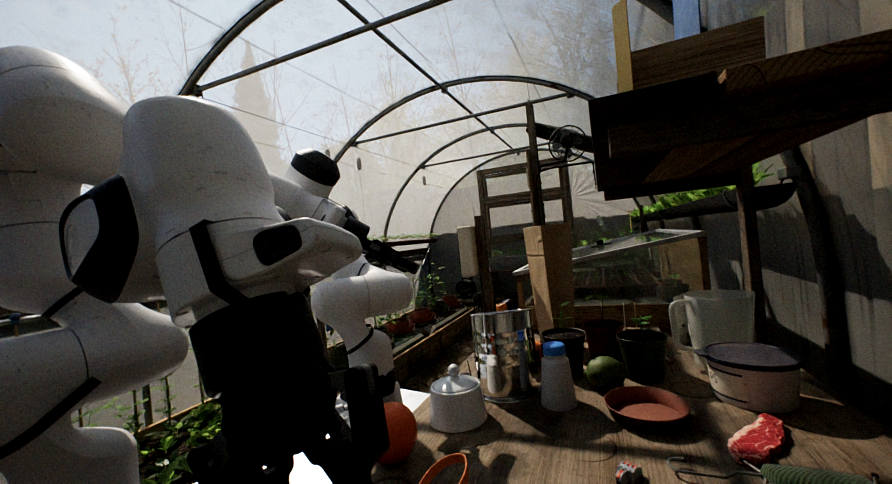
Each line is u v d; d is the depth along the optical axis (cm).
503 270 462.9
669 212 186.2
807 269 102.8
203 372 22.4
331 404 24.3
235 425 23.9
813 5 116.0
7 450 42.0
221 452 24.5
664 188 89.4
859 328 85.1
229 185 25.7
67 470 45.2
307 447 21.9
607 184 84.2
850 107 28.1
